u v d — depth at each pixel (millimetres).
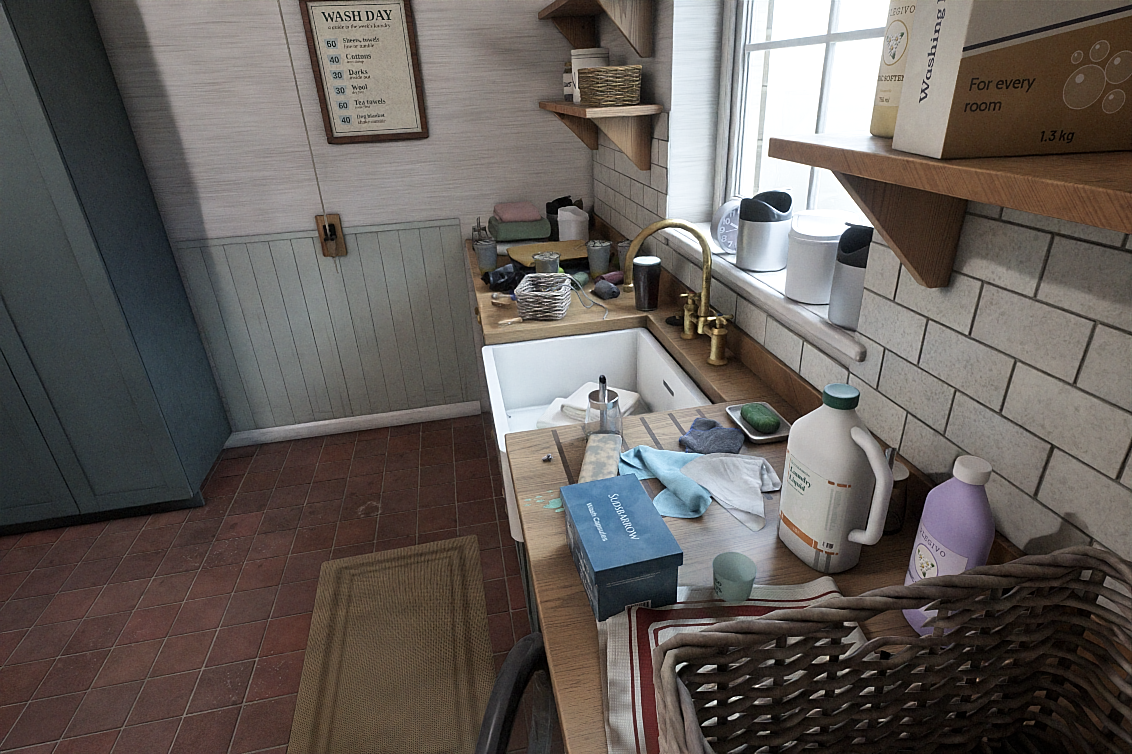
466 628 1938
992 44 517
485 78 2570
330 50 2413
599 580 756
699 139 1859
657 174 1961
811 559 865
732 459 1082
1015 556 785
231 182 2545
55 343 2164
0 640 1989
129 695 1784
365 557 2253
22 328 2123
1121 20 509
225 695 1770
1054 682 609
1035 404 741
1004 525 809
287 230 2665
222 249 2640
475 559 2218
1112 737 566
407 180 2676
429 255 2825
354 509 2527
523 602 2035
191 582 2188
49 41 1947
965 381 842
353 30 2401
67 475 2364
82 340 2178
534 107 2654
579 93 2041
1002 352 781
